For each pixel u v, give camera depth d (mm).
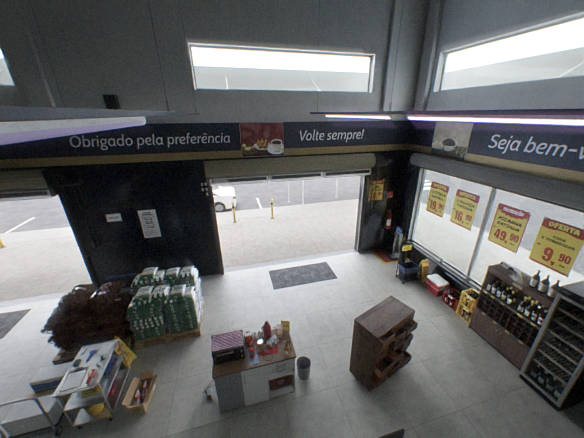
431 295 6359
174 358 4746
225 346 3624
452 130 5859
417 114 2798
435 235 9468
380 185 7632
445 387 4228
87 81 4944
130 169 5693
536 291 4105
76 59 4785
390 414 3852
